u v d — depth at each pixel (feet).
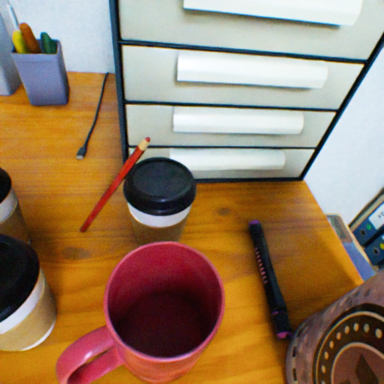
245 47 0.836
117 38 0.761
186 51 0.815
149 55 0.813
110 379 0.727
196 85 0.909
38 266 0.595
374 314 0.498
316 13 0.740
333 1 0.732
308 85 0.908
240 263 1.016
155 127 1.011
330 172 3.264
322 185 3.439
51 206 1.080
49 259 0.931
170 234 0.843
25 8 1.636
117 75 0.838
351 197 3.748
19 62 1.340
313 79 0.892
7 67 1.497
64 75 1.510
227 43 0.819
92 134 1.418
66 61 1.895
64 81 1.491
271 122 1.012
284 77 0.872
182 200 0.741
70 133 1.401
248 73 0.846
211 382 0.751
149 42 0.794
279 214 1.205
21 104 1.520
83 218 1.062
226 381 0.757
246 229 1.126
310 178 3.295
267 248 1.027
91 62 1.925
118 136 1.433
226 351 0.809
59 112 1.513
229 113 0.981
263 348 0.827
